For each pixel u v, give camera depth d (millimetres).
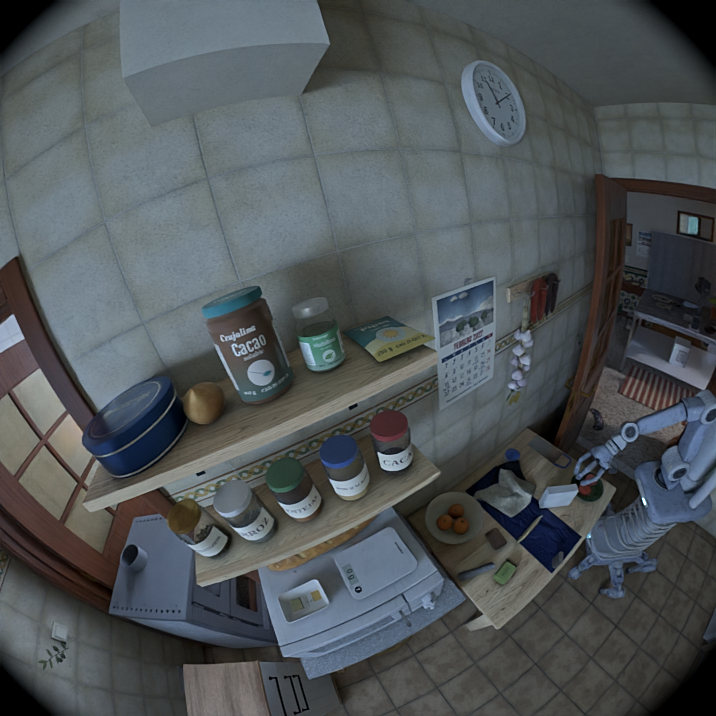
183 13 101
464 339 733
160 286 373
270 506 553
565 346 1172
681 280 1681
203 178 336
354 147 417
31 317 250
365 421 690
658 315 1636
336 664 466
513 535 808
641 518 701
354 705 626
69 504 650
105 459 248
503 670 626
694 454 420
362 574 535
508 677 578
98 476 276
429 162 489
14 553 267
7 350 524
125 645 483
